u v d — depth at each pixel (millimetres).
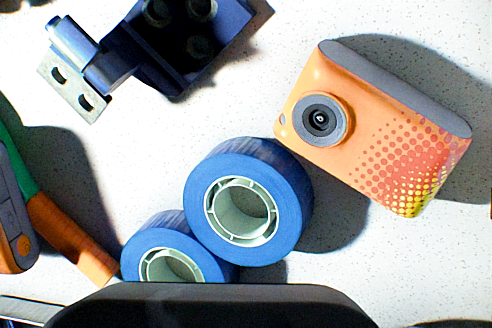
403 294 376
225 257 379
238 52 354
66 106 400
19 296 473
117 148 399
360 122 317
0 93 412
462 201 346
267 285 122
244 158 353
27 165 425
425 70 327
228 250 377
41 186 428
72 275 448
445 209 350
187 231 384
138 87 380
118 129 394
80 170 414
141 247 395
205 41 357
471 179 340
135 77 358
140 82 378
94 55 334
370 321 99
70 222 422
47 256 449
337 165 330
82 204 423
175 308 99
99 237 428
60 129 407
